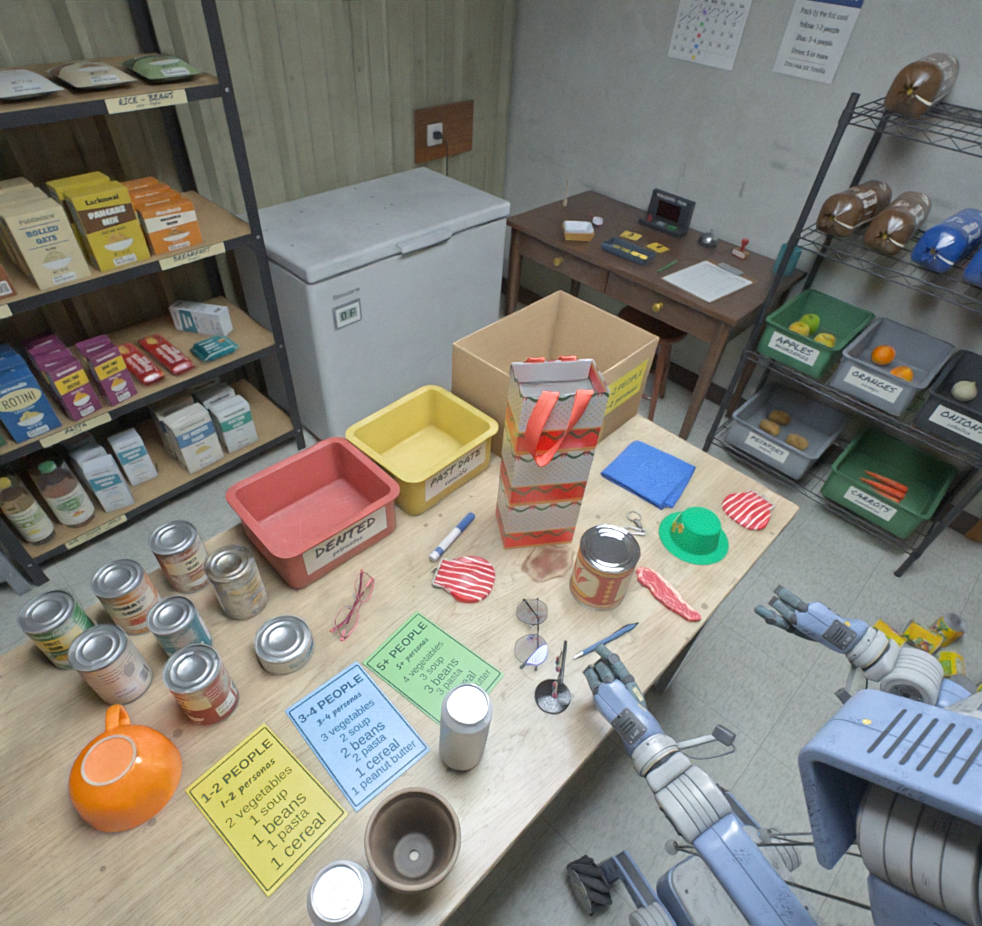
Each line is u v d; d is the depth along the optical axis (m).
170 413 2.191
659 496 1.257
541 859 1.532
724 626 2.061
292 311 2.146
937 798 0.435
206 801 0.807
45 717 0.874
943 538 2.412
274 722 0.891
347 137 2.447
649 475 1.301
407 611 1.041
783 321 2.305
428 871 0.759
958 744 0.471
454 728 0.745
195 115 2.009
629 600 1.083
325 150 2.420
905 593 2.204
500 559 1.132
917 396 2.103
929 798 0.440
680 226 2.538
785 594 0.924
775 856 1.262
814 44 1.998
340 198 2.359
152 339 2.103
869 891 0.517
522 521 1.095
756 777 1.707
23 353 2.035
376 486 1.143
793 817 1.635
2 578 1.907
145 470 2.195
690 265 2.341
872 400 2.030
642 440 1.401
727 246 2.495
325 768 0.848
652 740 0.789
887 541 2.219
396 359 2.465
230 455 2.342
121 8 1.732
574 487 1.052
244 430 2.328
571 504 1.085
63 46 1.687
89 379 1.973
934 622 2.119
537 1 2.595
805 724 1.826
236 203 2.281
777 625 0.925
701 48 2.240
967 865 0.440
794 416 2.657
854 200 1.852
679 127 2.442
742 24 2.112
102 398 1.908
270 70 2.097
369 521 1.083
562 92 2.725
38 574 1.987
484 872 0.771
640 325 2.558
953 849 0.450
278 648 0.938
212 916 0.720
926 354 2.174
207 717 0.860
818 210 2.237
